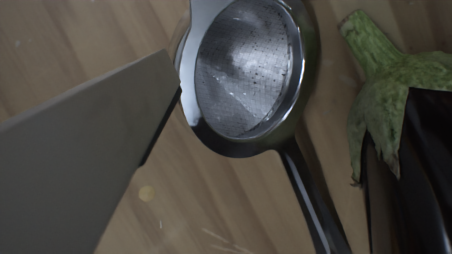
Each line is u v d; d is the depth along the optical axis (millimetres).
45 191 56
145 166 264
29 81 249
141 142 83
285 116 230
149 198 270
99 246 282
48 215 55
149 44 241
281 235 277
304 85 233
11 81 249
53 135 61
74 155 64
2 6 236
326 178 265
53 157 59
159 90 99
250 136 223
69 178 61
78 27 239
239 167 263
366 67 223
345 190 267
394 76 208
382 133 202
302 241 279
